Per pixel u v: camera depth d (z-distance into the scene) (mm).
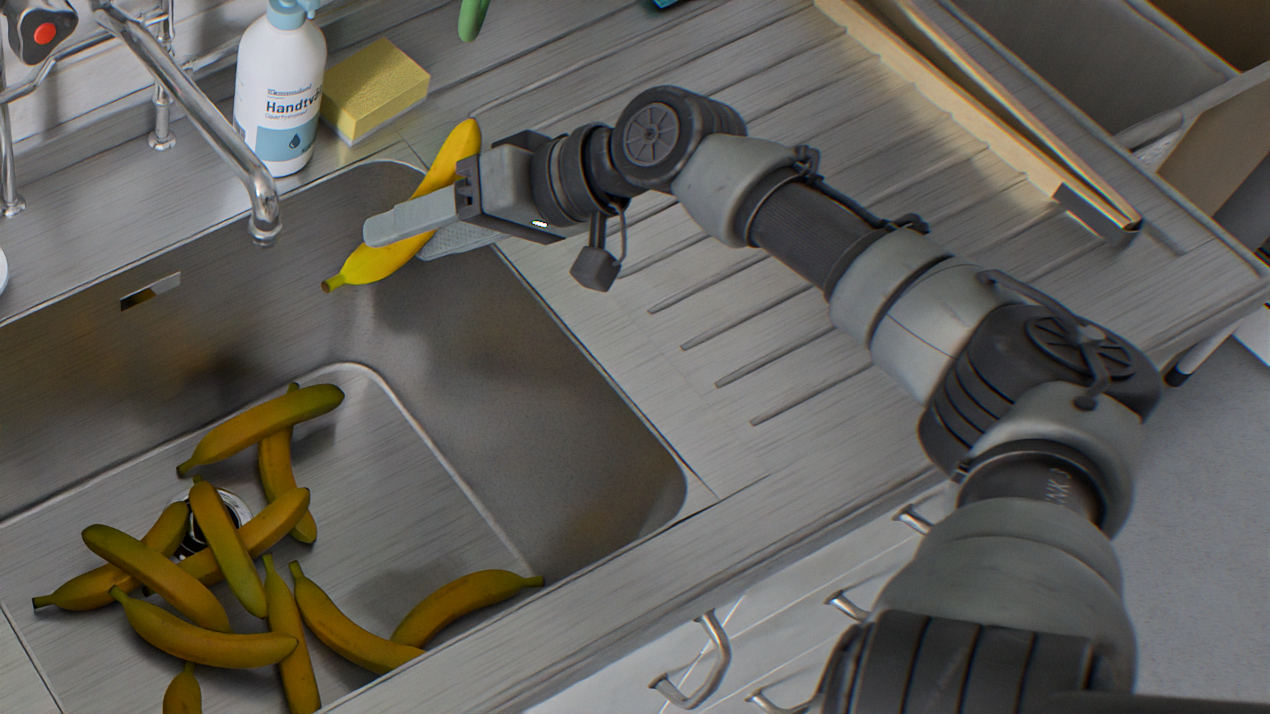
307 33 1263
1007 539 723
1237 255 1304
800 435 1235
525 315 1324
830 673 700
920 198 1348
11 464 1457
